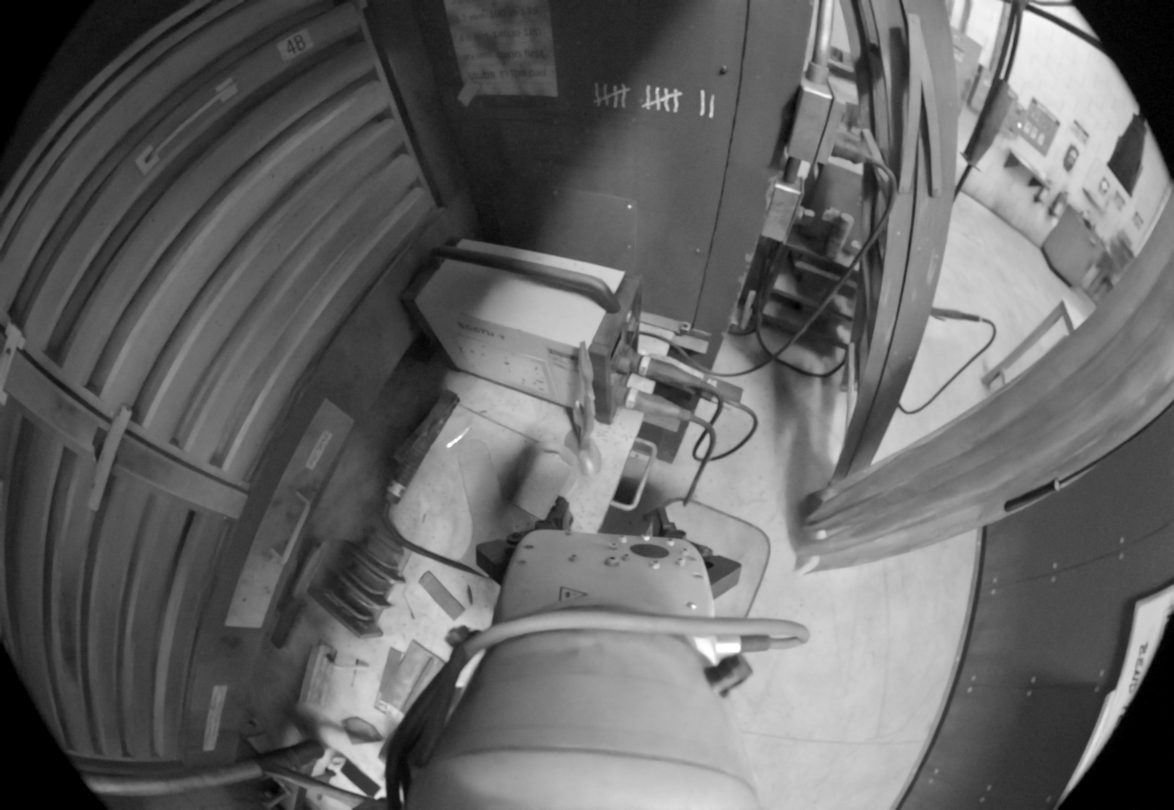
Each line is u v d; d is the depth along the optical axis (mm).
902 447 1524
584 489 697
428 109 500
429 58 447
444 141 574
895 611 1186
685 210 577
